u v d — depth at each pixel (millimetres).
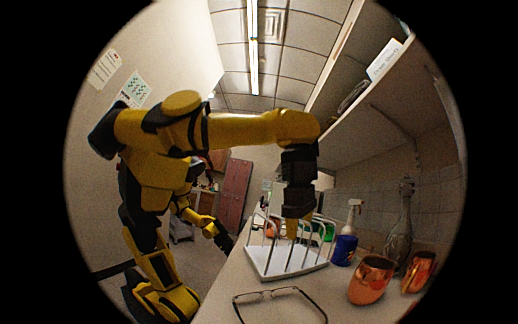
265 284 190
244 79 1846
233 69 1615
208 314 74
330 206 851
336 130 397
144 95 526
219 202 2581
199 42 758
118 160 445
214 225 536
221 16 572
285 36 911
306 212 246
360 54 239
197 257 1201
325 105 657
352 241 275
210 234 482
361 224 473
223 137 194
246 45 1120
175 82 812
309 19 558
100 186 268
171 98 143
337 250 298
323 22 538
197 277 820
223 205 2571
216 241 499
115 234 341
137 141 138
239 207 2577
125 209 239
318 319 77
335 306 100
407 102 128
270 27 789
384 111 210
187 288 279
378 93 171
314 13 445
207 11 418
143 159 216
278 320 86
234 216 2533
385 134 294
